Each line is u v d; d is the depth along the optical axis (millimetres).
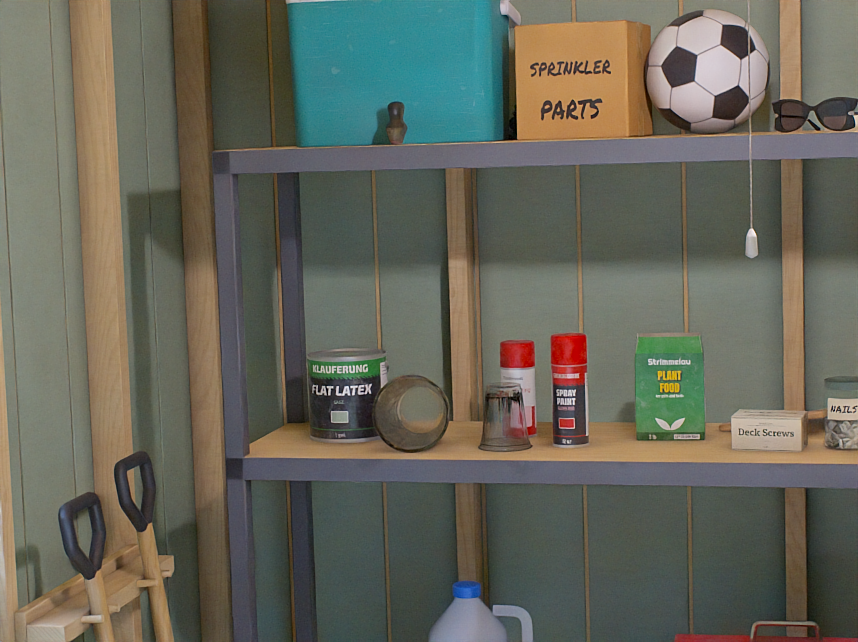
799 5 3393
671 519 3620
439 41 3147
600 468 3087
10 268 2990
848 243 3483
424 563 3748
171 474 3679
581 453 3159
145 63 3560
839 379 3113
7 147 2978
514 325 3649
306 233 3727
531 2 3570
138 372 3514
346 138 3201
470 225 3628
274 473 3222
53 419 3141
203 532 3810
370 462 3179
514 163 3062
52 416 3138
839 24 3441
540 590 3698
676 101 3133
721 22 3120
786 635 3594
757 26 3476
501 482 3129
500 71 3247
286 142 3715
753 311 3538
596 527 3657
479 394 3686
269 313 3765
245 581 3257
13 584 2847
